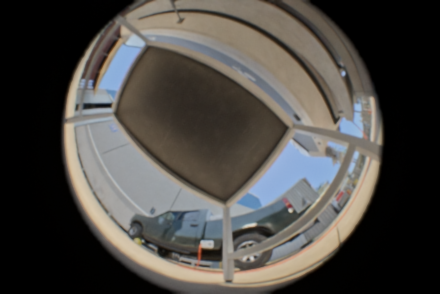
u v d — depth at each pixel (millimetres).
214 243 1090
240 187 670
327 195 130
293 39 362
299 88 783
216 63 454
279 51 634
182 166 635
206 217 1971
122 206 2920
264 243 193
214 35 686
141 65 459
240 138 591
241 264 490
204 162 625
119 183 4145
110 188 2957
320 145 1025
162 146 605
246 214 1683
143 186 6205
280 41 521
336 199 1126
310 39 204
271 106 507
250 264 446
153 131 583
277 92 988
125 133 541
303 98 822
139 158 8373
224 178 651
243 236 1120
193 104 549
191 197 9398
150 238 1032
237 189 674
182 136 590
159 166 599
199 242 1138
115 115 527
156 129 580
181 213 2278
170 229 1499
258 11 233
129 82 486
